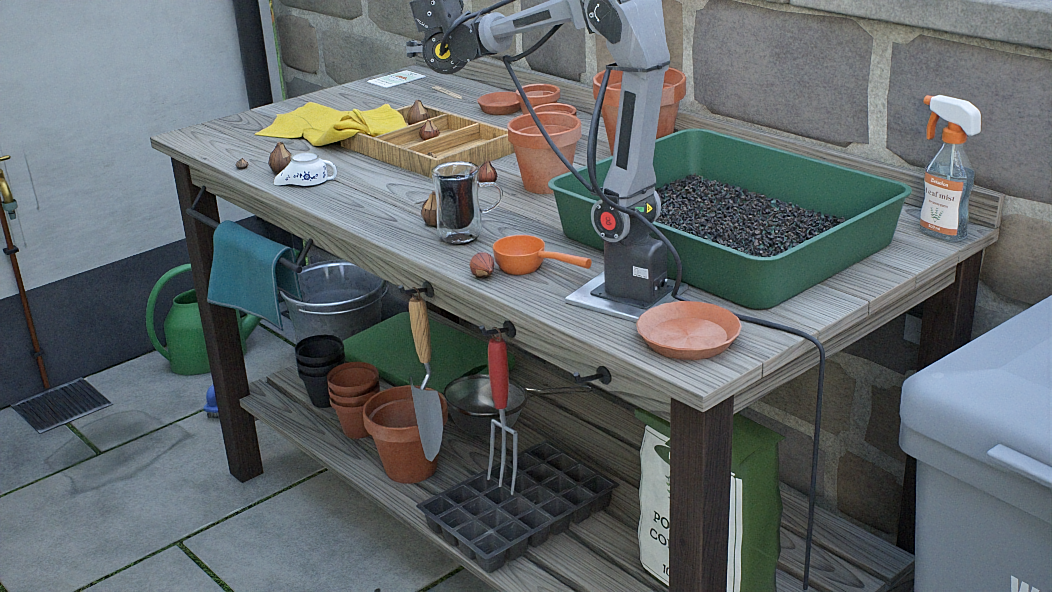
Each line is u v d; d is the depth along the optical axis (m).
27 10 2.948
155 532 2.700
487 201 2.099
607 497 2.324
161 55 3.215
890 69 1.974
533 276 1.818
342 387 2.521
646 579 2.152
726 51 2.205
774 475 1.931
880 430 2.239
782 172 1.999
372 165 2.289
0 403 3.215
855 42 2.000
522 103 2.426
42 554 2.648
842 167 1.914
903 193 1.806
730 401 1.571
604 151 2.297
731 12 2.167
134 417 3.147
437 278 1.856
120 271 3.330
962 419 1.401
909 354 2.128
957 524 1.492
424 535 2.303
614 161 1.632
